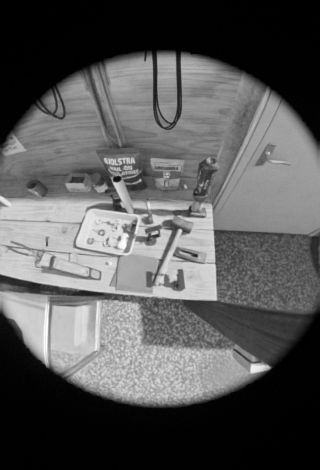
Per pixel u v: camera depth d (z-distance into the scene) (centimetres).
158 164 69.2
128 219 77.7
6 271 70.8
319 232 152.7
